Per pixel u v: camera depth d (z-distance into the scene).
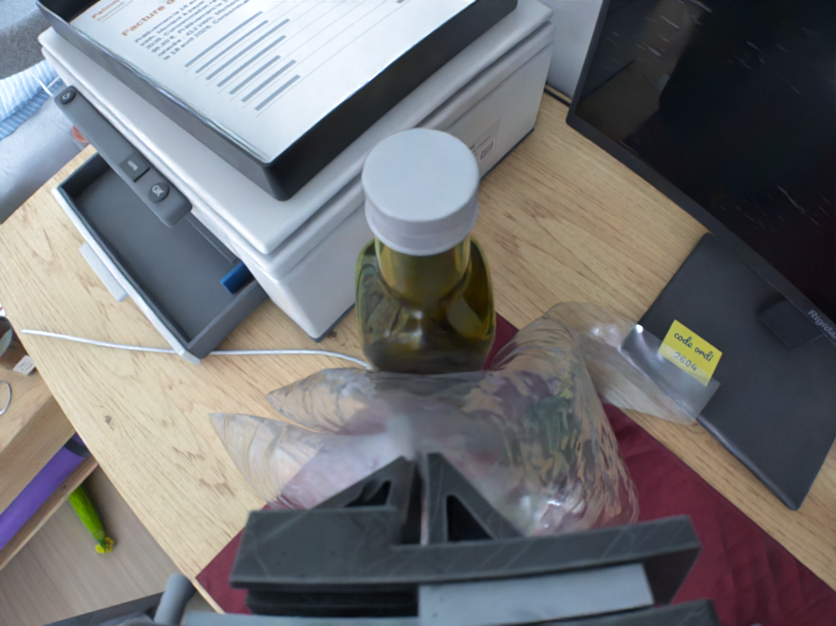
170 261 0.410
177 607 0.080
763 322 0.374
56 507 0.916
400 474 0.122
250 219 0.264
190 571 0.325
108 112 0.322
